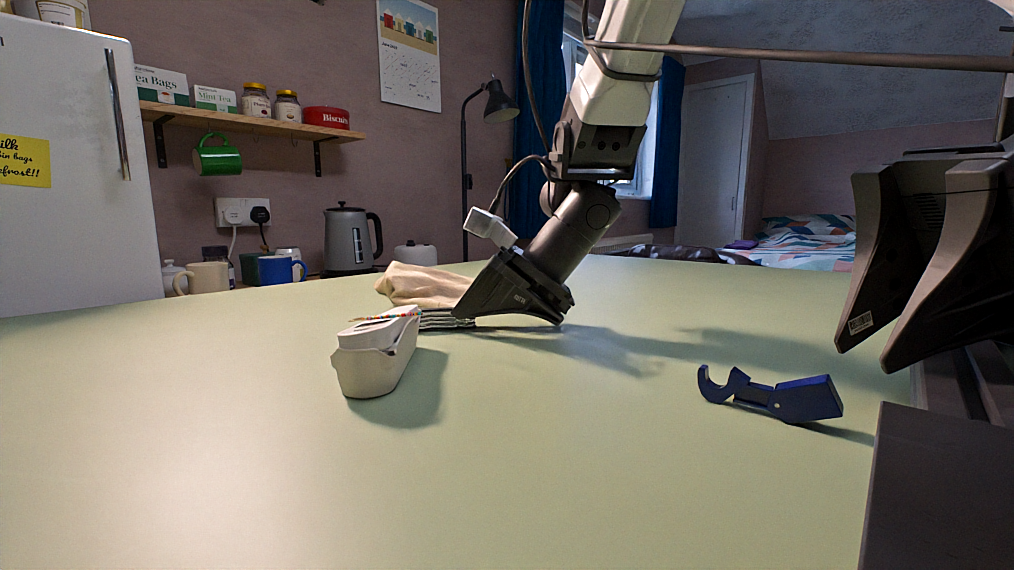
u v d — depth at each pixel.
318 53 1.477
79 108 0.720
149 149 1.169
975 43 2.895
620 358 0.399
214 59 1.257
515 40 2.205
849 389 0.328
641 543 0.177
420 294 0.638
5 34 0.653
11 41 0.658
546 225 0.470
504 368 0.375
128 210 0.779
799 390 0.268
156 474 0.225
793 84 3.623
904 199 0.281
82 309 0.614
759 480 0.218
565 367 0.377
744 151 3.661
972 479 0.142
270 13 1.354
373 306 0.624
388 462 0.235
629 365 0.381
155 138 1.173
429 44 1.807
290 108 1.323
